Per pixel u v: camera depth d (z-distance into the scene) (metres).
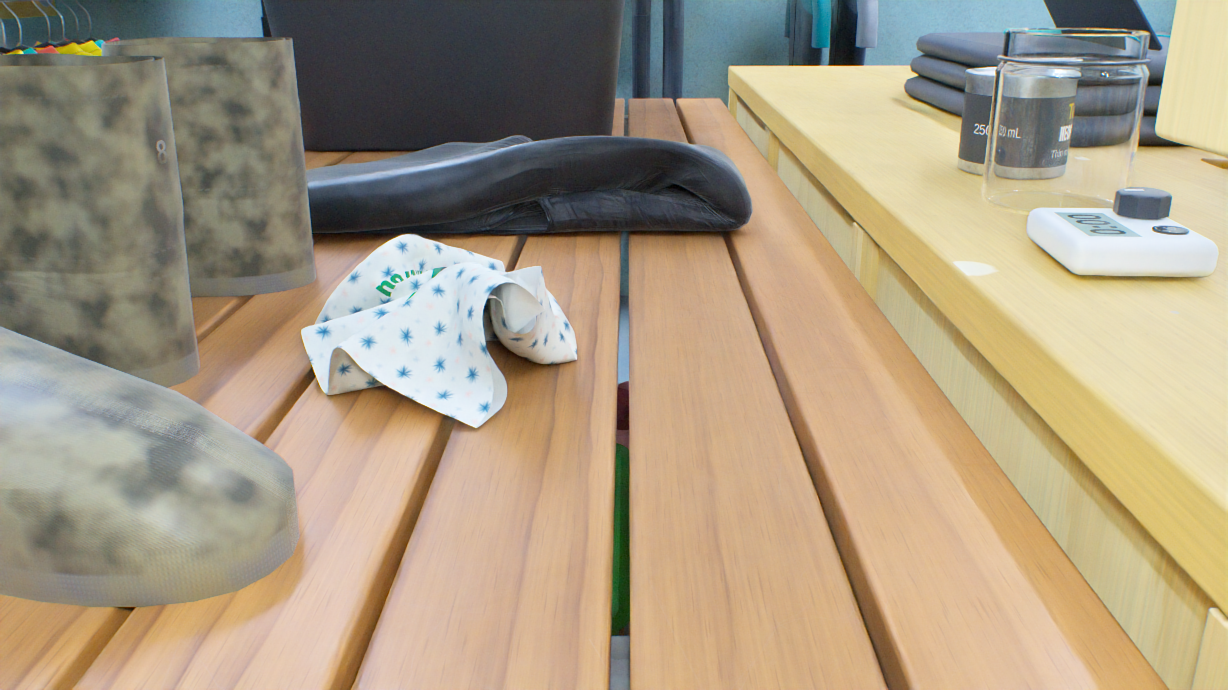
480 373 0.454
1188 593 0.319
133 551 0.314
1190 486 0.295
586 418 0.458
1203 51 0.210
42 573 0.319
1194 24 0.213
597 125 1.161
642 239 0.771
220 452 0.347
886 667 0.313
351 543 0.357
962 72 1.035
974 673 0.290
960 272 0.501
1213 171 0.749
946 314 0.522
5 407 0.329
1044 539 0.359
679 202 0.767
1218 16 0.204
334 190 0.748
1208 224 0.590
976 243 0.550
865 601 0.340
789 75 1.493
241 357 0.534
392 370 0.460
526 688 0.284
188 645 0.303
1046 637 0.305
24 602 0.324
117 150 0.449
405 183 0.749
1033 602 0.323
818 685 0.285
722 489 0.394
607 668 0.295
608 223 0.771
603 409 0.468
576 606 0.321
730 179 0.758
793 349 0.543
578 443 0.433
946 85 1.111
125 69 0.445
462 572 0.340
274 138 0.613
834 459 0.419
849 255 0.806
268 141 0.611
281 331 0.573
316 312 0.605
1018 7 3.229
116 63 0.489
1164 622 0.333
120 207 0.455
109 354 0.477
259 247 0.630
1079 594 0.327
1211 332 0.411
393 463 0.416
